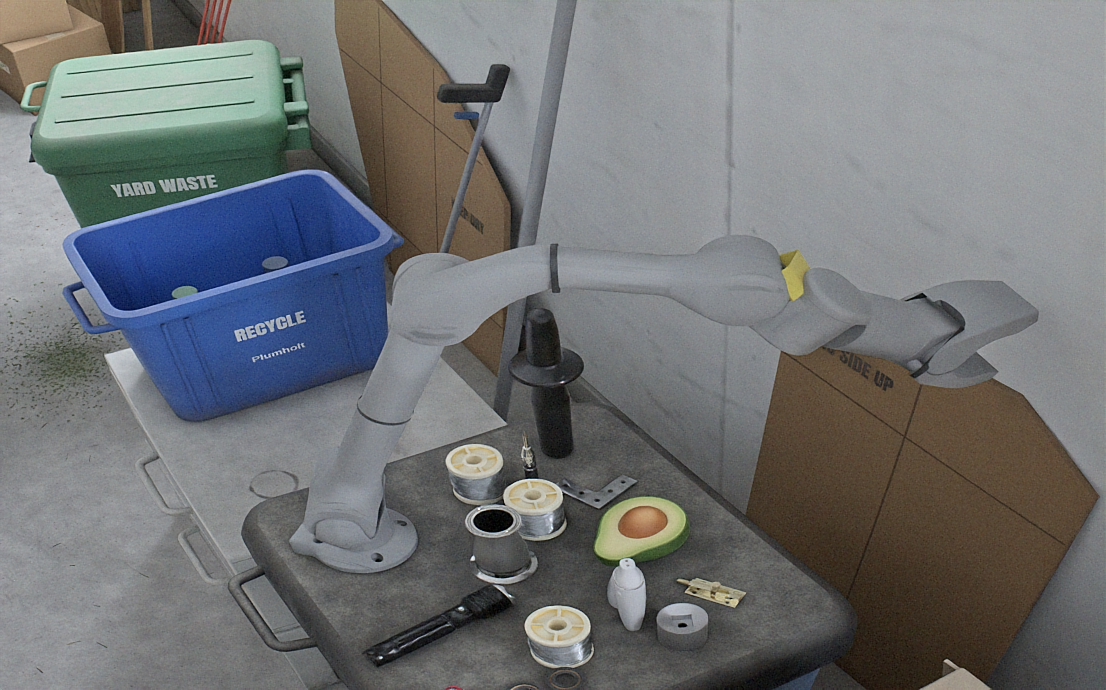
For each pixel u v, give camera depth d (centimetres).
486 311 98.1
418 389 105.2
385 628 108.5
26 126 331.5
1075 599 124.0
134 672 159.9
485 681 102.0
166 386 157.1
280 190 177.9
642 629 108.6
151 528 191.7
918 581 142.2
